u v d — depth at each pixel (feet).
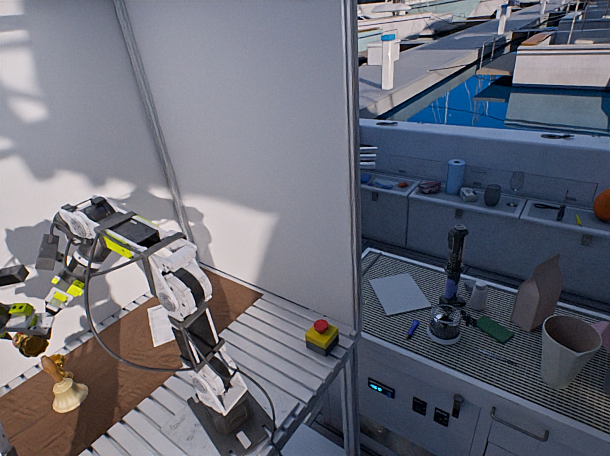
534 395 3.641
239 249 4.197
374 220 10.183
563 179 8.036
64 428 3.009
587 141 7.812
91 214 2.395
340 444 5.750
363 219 10.382
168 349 3.632
